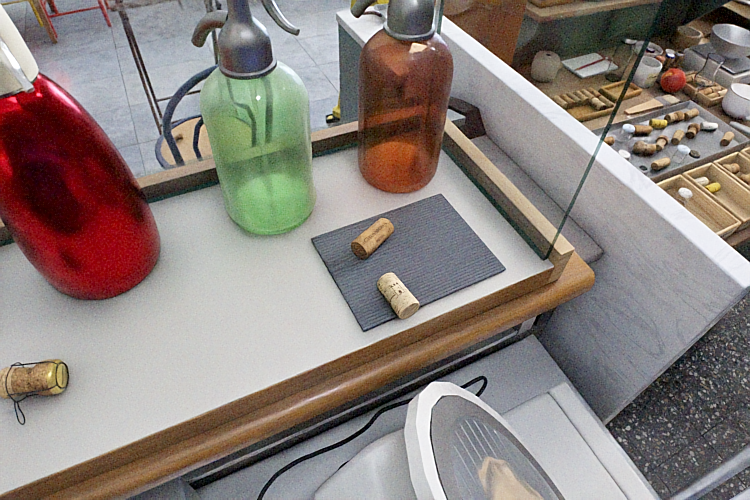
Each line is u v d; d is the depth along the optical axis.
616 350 0.717
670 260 0.579
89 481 0.391
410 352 0.486
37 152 0.348
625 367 0.711
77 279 0.430
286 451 0.697
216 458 0.428
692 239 0.545
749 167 1.120
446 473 0.363
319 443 0.707
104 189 0.399
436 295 0.486
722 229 1.007
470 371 0.795
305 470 0.681
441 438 0.400
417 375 0.763
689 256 0.553
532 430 0.647
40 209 0.371
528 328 0.829
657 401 1.695
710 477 0.401
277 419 0.438
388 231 0.518
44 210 0.372
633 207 0.606
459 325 0.509
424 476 0.340
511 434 0.544
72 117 0.366
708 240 0.545
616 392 0.746
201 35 0.424
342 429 0.723
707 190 1.033
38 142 0.347
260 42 0.402
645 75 1.366
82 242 0.404
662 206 0.580
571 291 0.553
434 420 0.415
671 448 1.583
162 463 0.406
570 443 0.637
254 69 0.413
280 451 0.699
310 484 0.669
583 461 0.622
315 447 0.703
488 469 0.425
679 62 1.484
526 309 0.530
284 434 0.692
